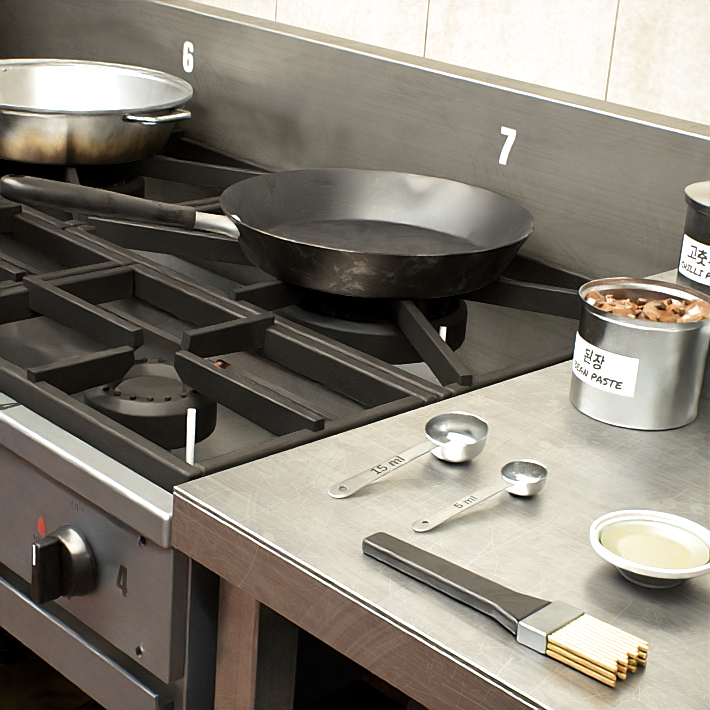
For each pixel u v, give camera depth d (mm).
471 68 1613
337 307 1336
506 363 1537
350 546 843
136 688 990
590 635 749
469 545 854
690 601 812
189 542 897
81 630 1104
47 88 1772
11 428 1025
